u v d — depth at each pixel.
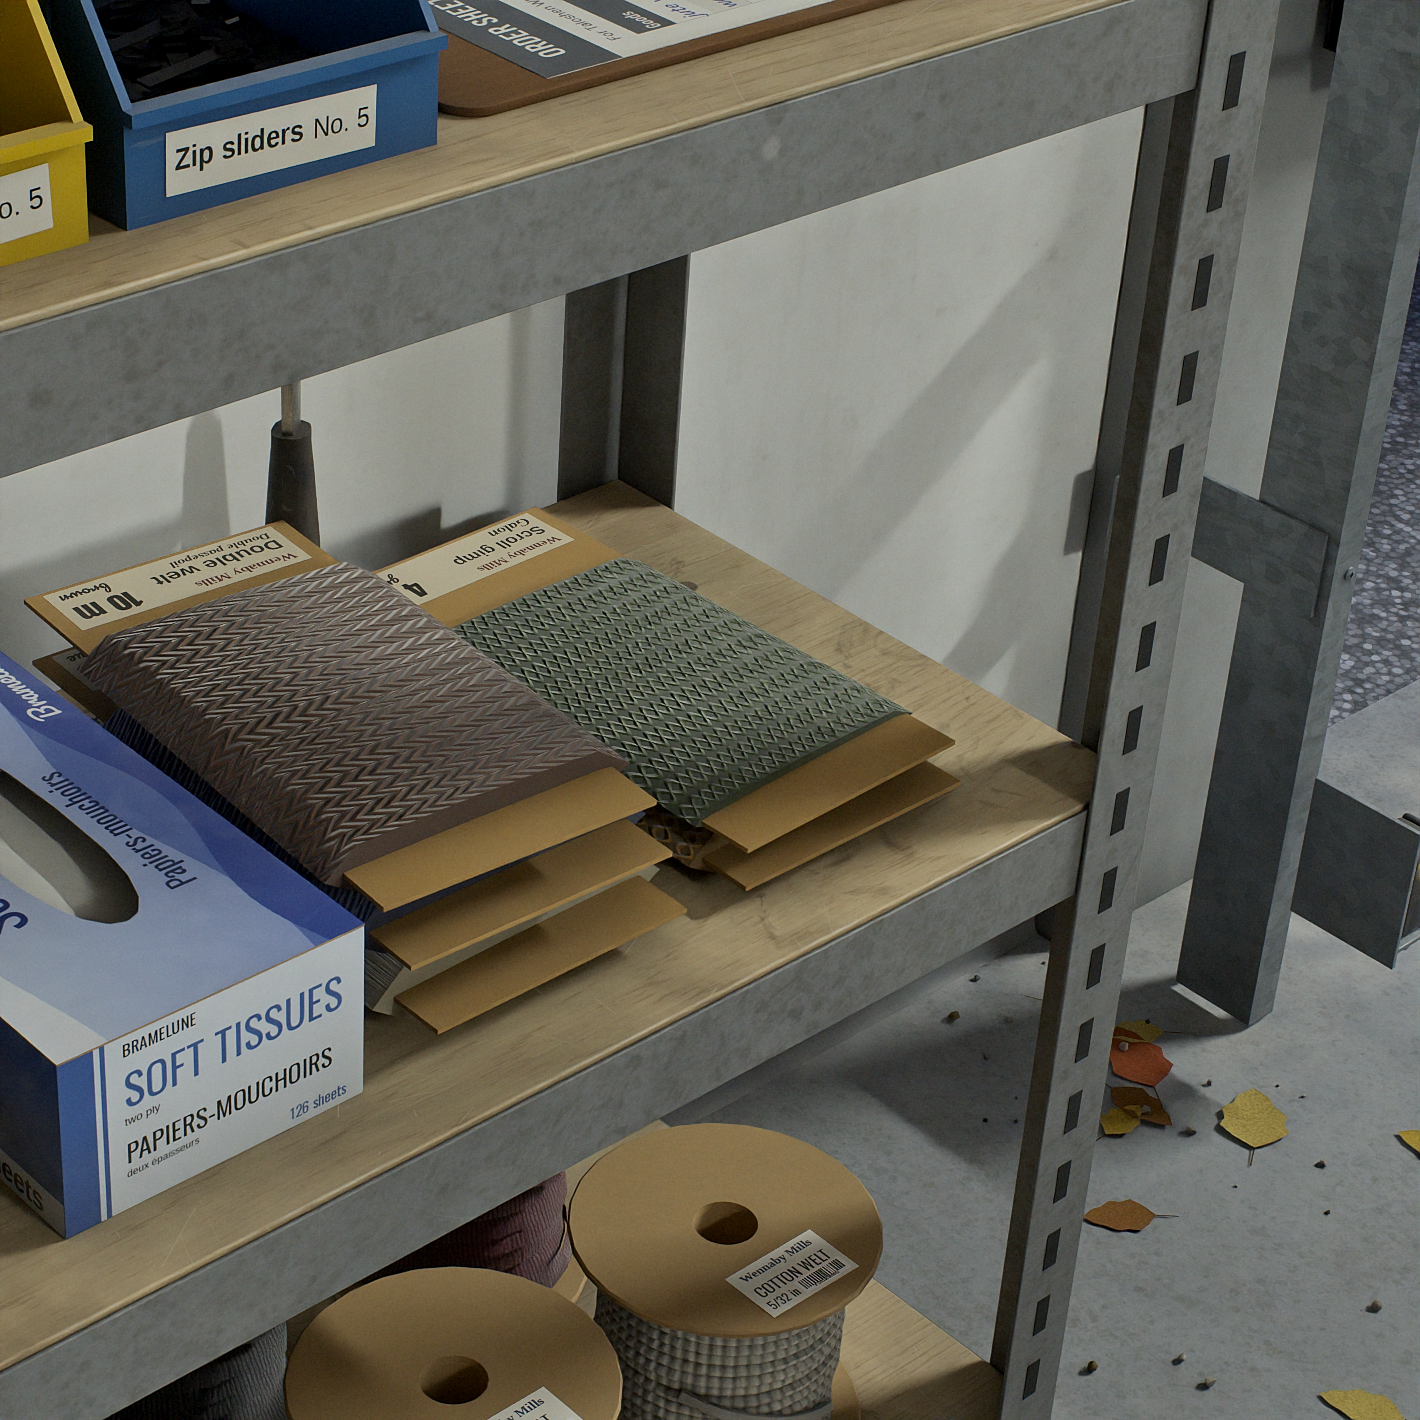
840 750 1.247
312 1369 1.305
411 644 1.198
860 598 1.691
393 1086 1.100
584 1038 1.129
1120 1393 1.623
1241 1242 1.725
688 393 1.525
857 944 1.200
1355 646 2.266
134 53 0.922
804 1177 1.424
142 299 0.835
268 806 1.114
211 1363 1.358
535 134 0.935
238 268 0.853
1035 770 1.292
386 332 0.900
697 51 0.992
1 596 1.290
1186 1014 1.892
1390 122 1.599
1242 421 1.821
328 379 1.362
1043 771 1.292
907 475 1.673
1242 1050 1.867
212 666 1.177
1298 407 1.701
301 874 1.121
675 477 1.454
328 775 1.121
